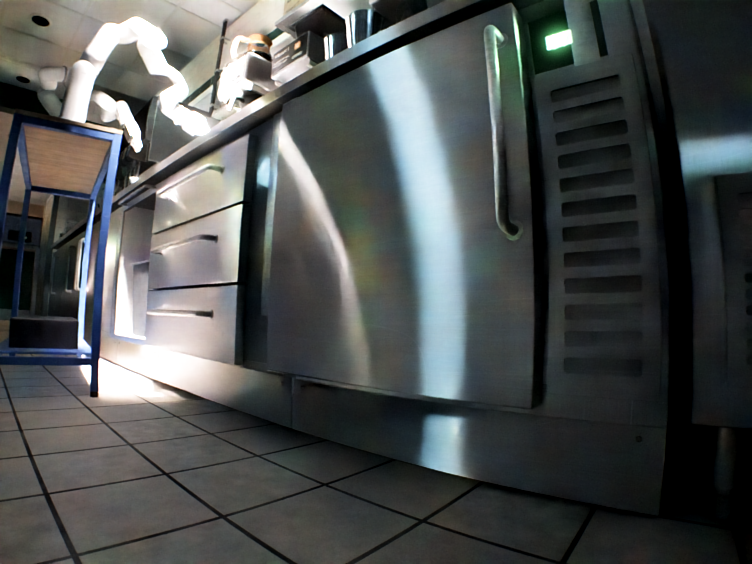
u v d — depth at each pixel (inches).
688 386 24.86
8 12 104.40
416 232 28.51
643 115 20.01
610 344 20.74
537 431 24.77
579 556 17.07
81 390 52.08
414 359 27.72
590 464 22.24
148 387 59.66
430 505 24.19
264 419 43.76
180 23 121.03
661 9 21.01
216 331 46.87
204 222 51.34
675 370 40.78
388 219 30.26
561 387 22.25
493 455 26.58
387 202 30.45
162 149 100.26
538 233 23.72
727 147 18.70
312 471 30.00
